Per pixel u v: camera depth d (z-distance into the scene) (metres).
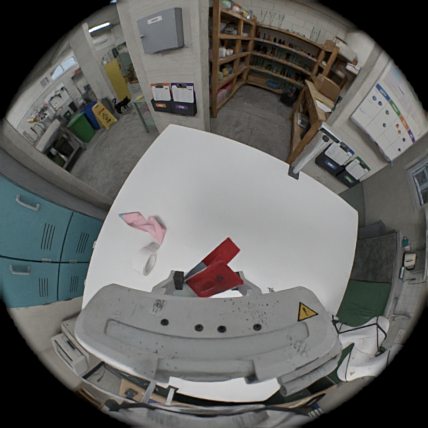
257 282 0.430
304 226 0.490
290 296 0.086
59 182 0.452
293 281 0.427
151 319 0.064
